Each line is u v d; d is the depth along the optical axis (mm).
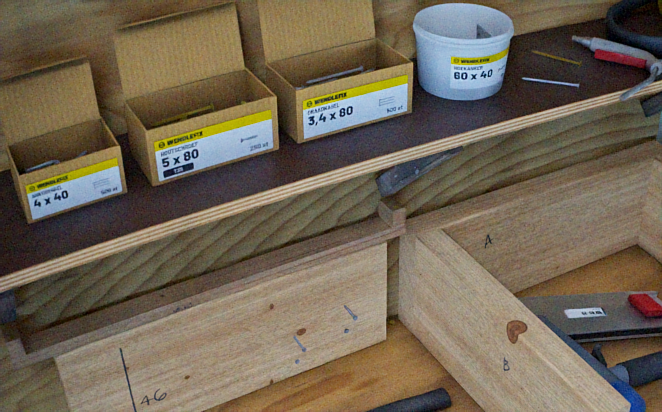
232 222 1284
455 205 1485
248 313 1320
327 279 1372
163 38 1030
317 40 1140
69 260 912
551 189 1538
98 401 1245
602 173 1589
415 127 1138
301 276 1340
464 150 1462
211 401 1371
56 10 969
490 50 1160
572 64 1311
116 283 1224
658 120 1698
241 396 1403
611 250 1728
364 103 1118
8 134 960
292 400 1403
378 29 1244
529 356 1241
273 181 1028
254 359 1376
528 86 1245
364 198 1400
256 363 1383
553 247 1622
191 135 1005
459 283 1344
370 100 1121
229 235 1294
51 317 1189
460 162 1472
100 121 1016
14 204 977
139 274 1239
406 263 1472
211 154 1034
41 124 979
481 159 1495
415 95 1207
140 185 1014
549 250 1621
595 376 1189
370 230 1390
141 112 1047
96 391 1234
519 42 1364
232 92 1105
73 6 979
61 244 921
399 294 1531
